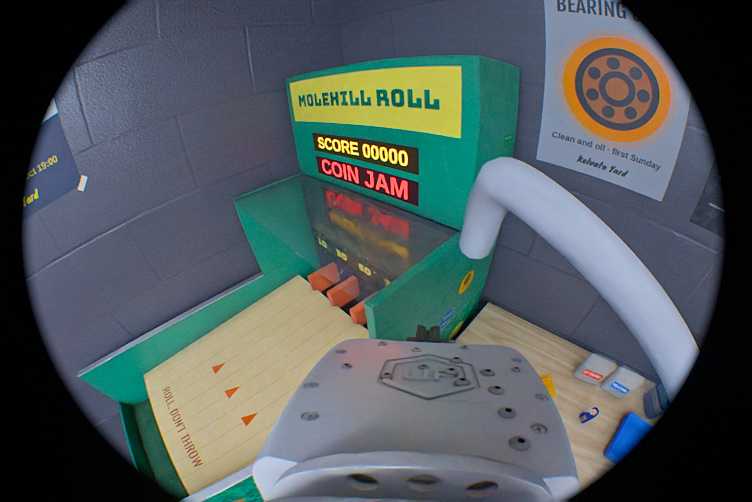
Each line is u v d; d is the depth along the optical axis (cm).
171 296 65.3
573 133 41.3
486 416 6.0
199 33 42.5
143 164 48.3
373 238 65.3
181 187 58.2
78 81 27.1
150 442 45.6
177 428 44.6
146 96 41.7
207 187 63.8
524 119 47.9
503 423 5.5
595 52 29.0
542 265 60.8
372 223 62.6
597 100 34.1
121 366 51.4
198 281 71.1
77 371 41.6
